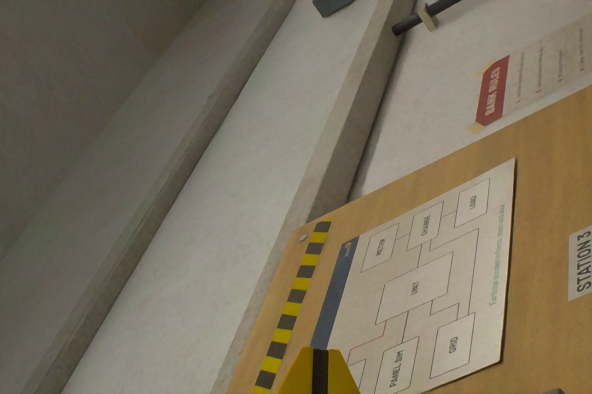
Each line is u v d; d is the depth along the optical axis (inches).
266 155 77.71
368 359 38.80
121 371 61.02
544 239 38.00
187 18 155.23
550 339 32.85
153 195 82.10
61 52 126.55
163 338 61.20
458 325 36.78
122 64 136.35
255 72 101.61
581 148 41.83
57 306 79.49
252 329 47.27
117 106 131.65
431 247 42.89
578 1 63.93
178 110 109.22
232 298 59.73
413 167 58.97
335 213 52.31
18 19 122.15
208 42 130.77
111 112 130.09
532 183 42.06
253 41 106.34
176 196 83.15
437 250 42.35
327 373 10.28
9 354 77.21
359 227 49.14
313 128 76.01
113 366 62.44
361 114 67.42
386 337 39.29
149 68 141.26
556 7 65.46
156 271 71.77
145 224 78.34
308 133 75.78
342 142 63.35
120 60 136.34
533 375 31.90
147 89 130.51
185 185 84.60
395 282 42.41
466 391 33.42
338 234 49.98
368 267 45.07
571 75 55.48
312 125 76.74
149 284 70.48
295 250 51.63
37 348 74.22
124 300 70.98
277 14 112.34
